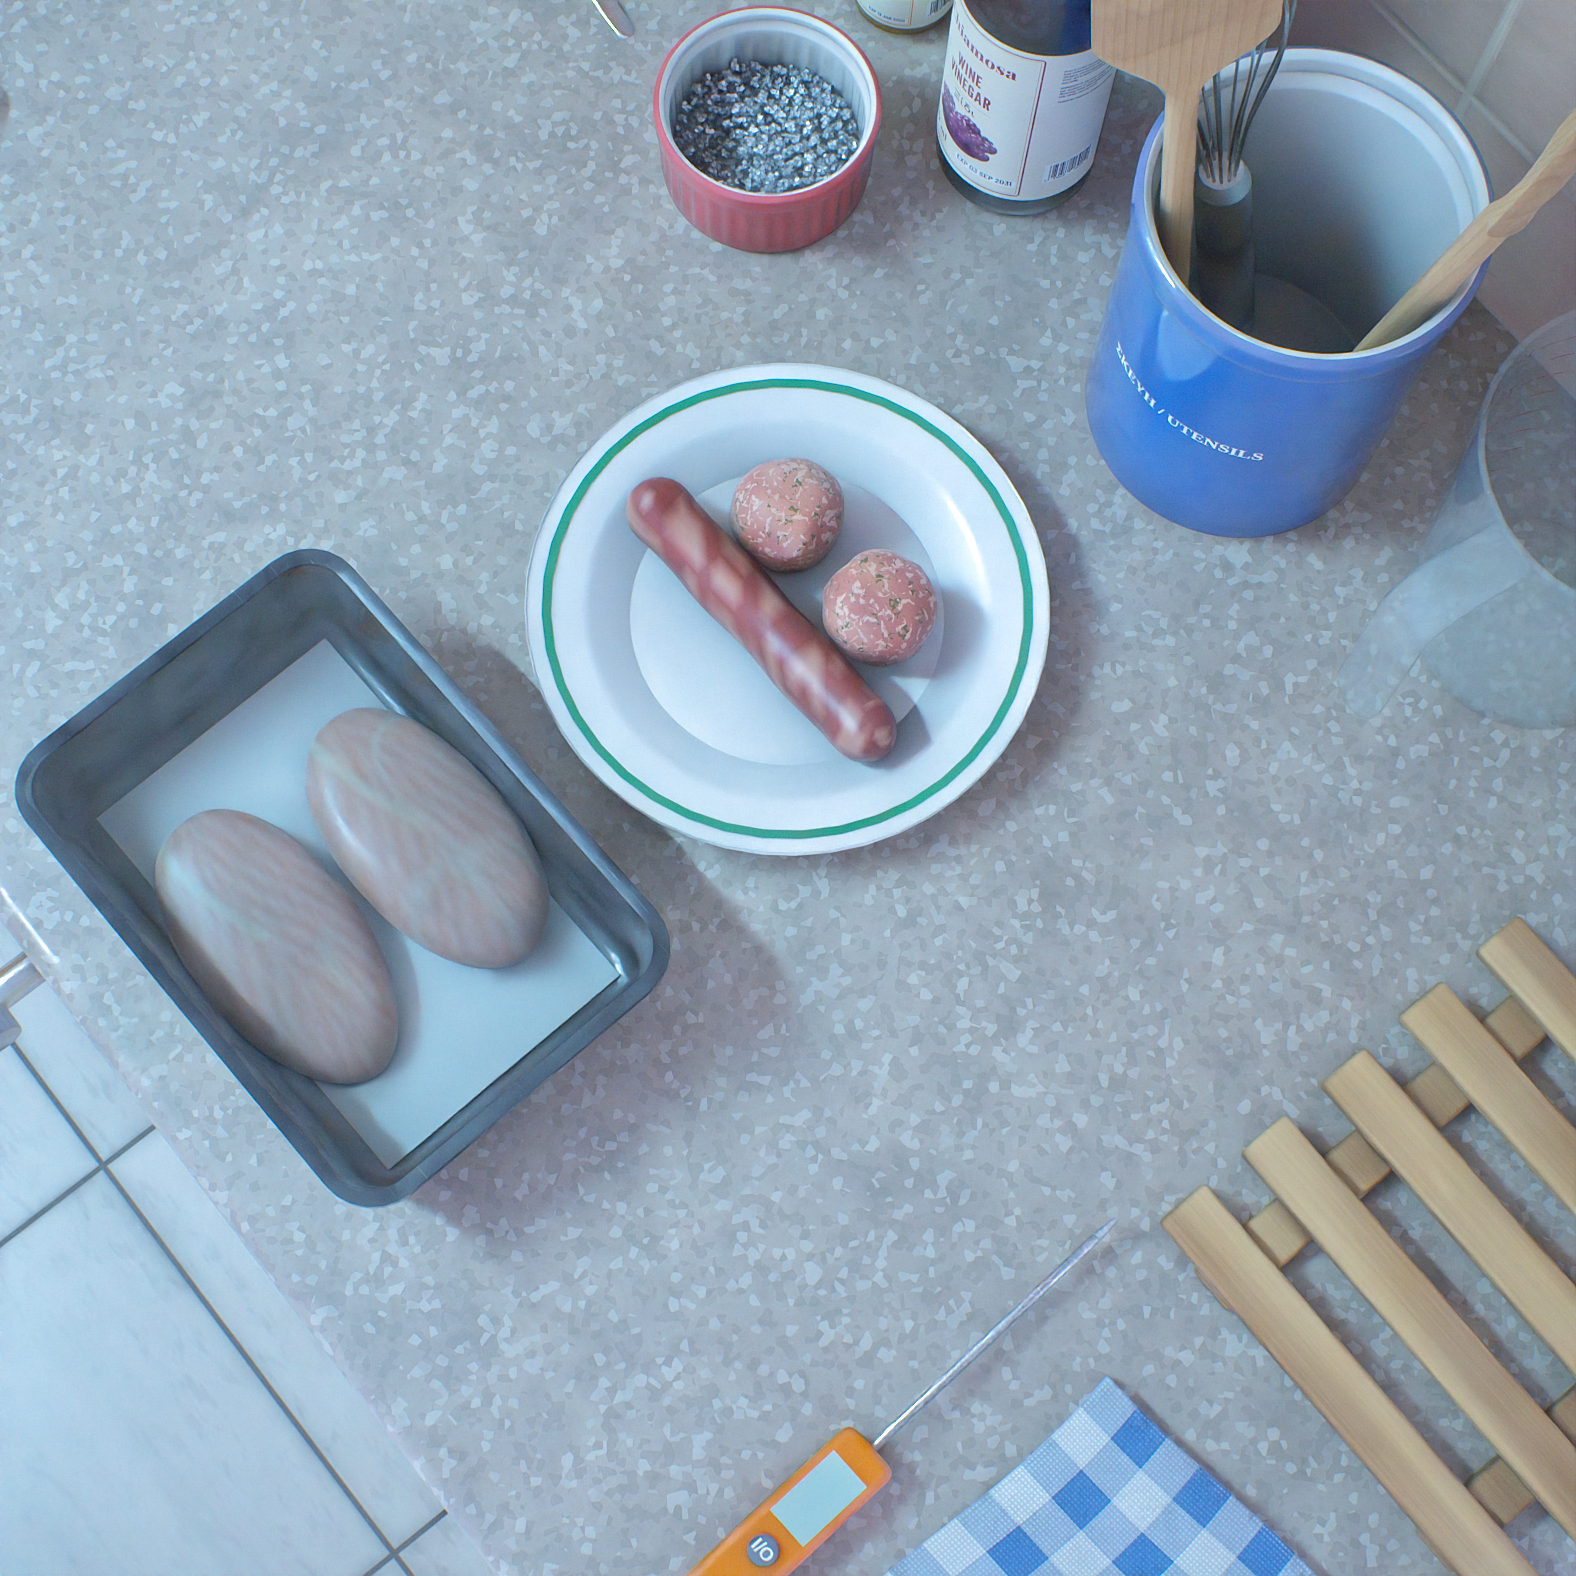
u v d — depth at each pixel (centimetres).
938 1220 95.5
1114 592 102.7
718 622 100.3
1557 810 100.4
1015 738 100.9
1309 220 100.8
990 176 104.2
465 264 106.2
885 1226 95.4
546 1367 93.7
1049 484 103.9
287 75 108.6
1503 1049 96.2
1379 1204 96.0
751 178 106.1
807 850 97.5
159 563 102.3
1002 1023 97.6
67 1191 187.0
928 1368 94.0
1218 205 93.3
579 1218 95.3
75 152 107.4
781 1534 90.7
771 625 99.0
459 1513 92.4
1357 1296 95.0
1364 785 100.6
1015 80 97.3
